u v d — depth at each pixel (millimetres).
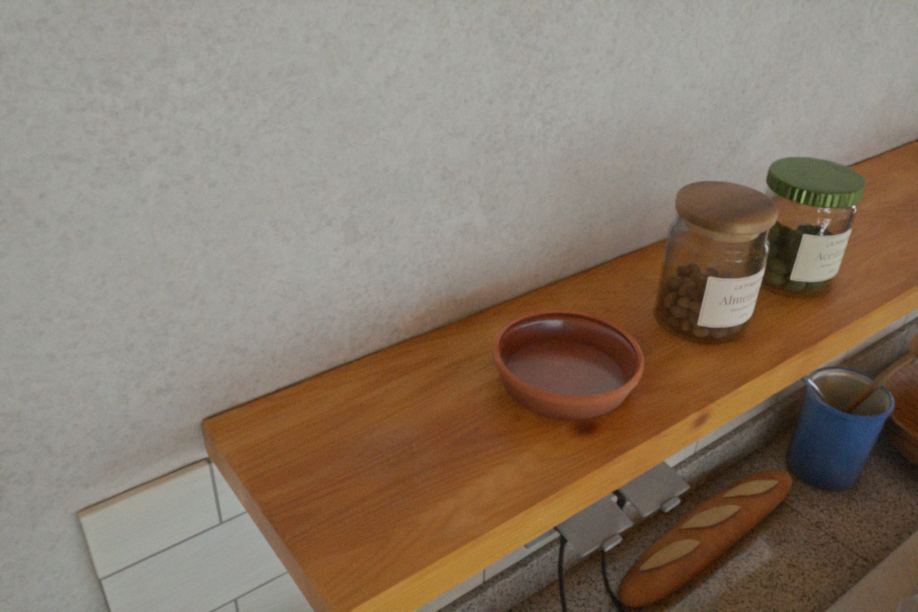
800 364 736
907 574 1029
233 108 529
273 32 522
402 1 569
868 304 803
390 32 574
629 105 767
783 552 1147
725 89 848
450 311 748
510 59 652
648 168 831
